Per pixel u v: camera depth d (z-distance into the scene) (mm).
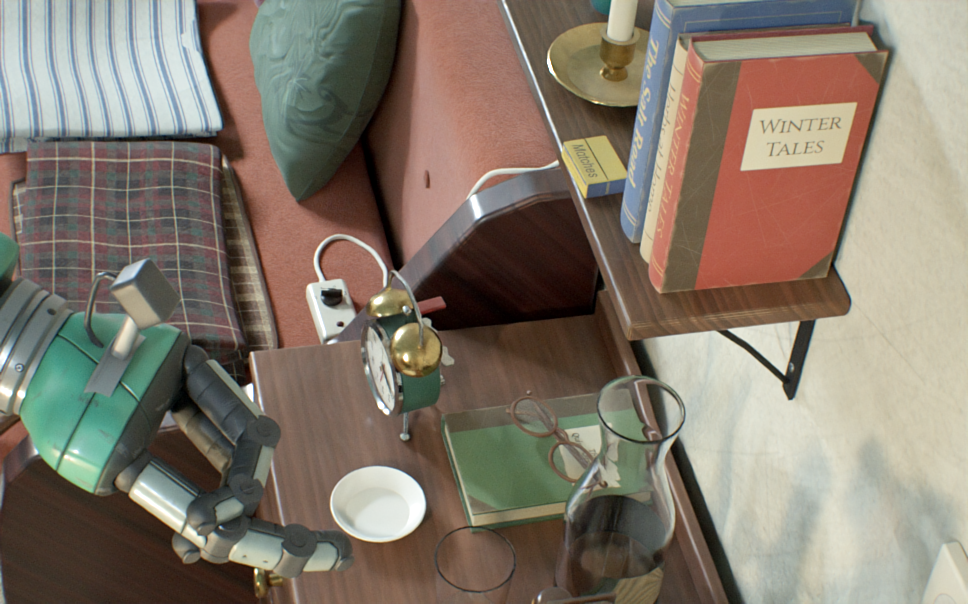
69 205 2144
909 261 1204
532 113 1931
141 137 2332
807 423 1414
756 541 1557
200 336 2008
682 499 1663
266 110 2278
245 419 818
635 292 1288
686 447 1725
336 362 1802
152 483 789
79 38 2428
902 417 1239
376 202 2406
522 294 1888
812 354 1390
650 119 1250
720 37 1172
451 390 1787
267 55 2307
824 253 1298
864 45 1183
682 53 1185
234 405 821
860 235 1278
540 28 1513
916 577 1241
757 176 1229
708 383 1642
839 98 1194
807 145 1218
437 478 1703
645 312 1274
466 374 1805
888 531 1281
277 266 2182
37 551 1993
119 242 2120
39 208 2137
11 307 791
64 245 2092
